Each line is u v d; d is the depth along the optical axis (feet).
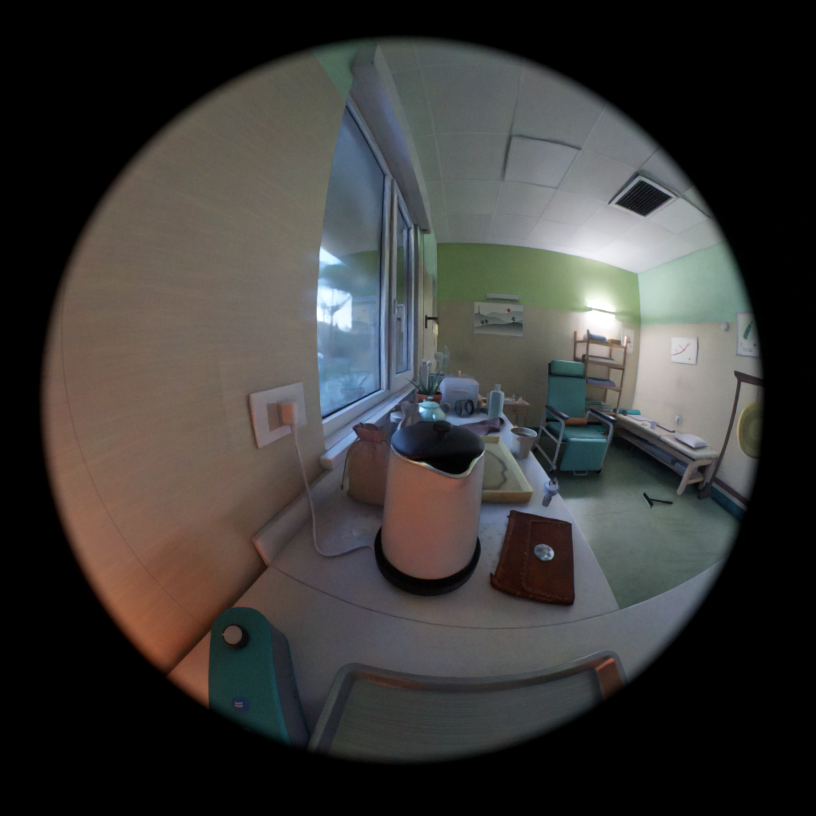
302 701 0.198
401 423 1.766
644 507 3.243
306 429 1.266
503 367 9.606
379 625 0.570
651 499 3.253
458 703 0.226
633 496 3.847
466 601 0.669
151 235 0.243
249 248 0.662
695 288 2.535
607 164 1.667
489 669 0.339
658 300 4.986
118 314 0.230
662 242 2.899
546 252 7.598
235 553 0.654
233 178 0.421
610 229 4.144
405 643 0.491
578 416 6.820
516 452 1.976
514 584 0.691
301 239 0.968
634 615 0.271
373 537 1.092
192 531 0.477
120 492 0.240
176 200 0.261
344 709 0.202
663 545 1.855
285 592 0.656
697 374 3.244
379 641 0.497
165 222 0.268
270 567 0.772
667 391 5.105
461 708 0.205
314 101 0.478
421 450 0.715
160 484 0.393
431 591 0.701
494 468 1.802
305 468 1.256
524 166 3.078
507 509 1.276
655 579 1.317
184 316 0.468
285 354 1.037
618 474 5.148
